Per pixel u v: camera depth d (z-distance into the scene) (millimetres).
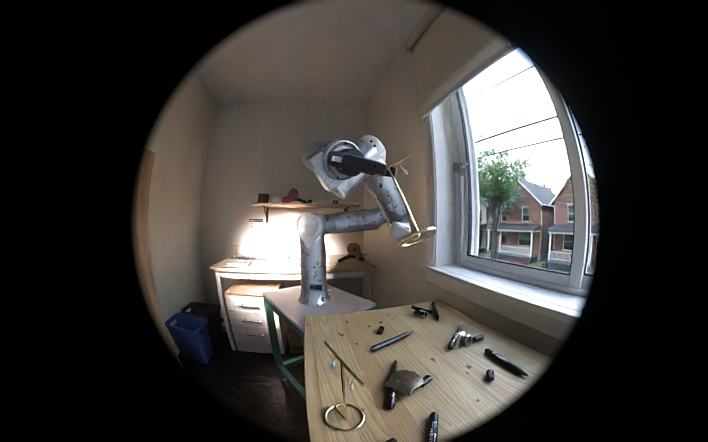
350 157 331
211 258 1622
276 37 855
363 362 345
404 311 601
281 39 890
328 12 701
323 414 195
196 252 1480
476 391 215
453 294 704
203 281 1562
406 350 385
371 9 690
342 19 780
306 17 719
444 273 716
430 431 144
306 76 1409
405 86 1067
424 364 326
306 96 1741
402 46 1034
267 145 1772
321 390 253
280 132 1804
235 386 760
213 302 1611
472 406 181
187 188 1296
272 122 1774
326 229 924
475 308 579
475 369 278
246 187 1727
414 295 1008
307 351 371
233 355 1084
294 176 1860
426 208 921
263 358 1160
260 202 1619
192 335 824
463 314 539
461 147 814
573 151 302
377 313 591
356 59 1226
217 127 1593
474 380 246
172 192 1059
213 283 1621
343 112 1979
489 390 206
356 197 2033
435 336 434
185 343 799
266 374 983
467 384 240
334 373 305
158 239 879
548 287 394
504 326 442
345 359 354
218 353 1038
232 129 1650
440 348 378
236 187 1697
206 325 1018
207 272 1603
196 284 1408
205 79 1037
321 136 1922
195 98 1068
